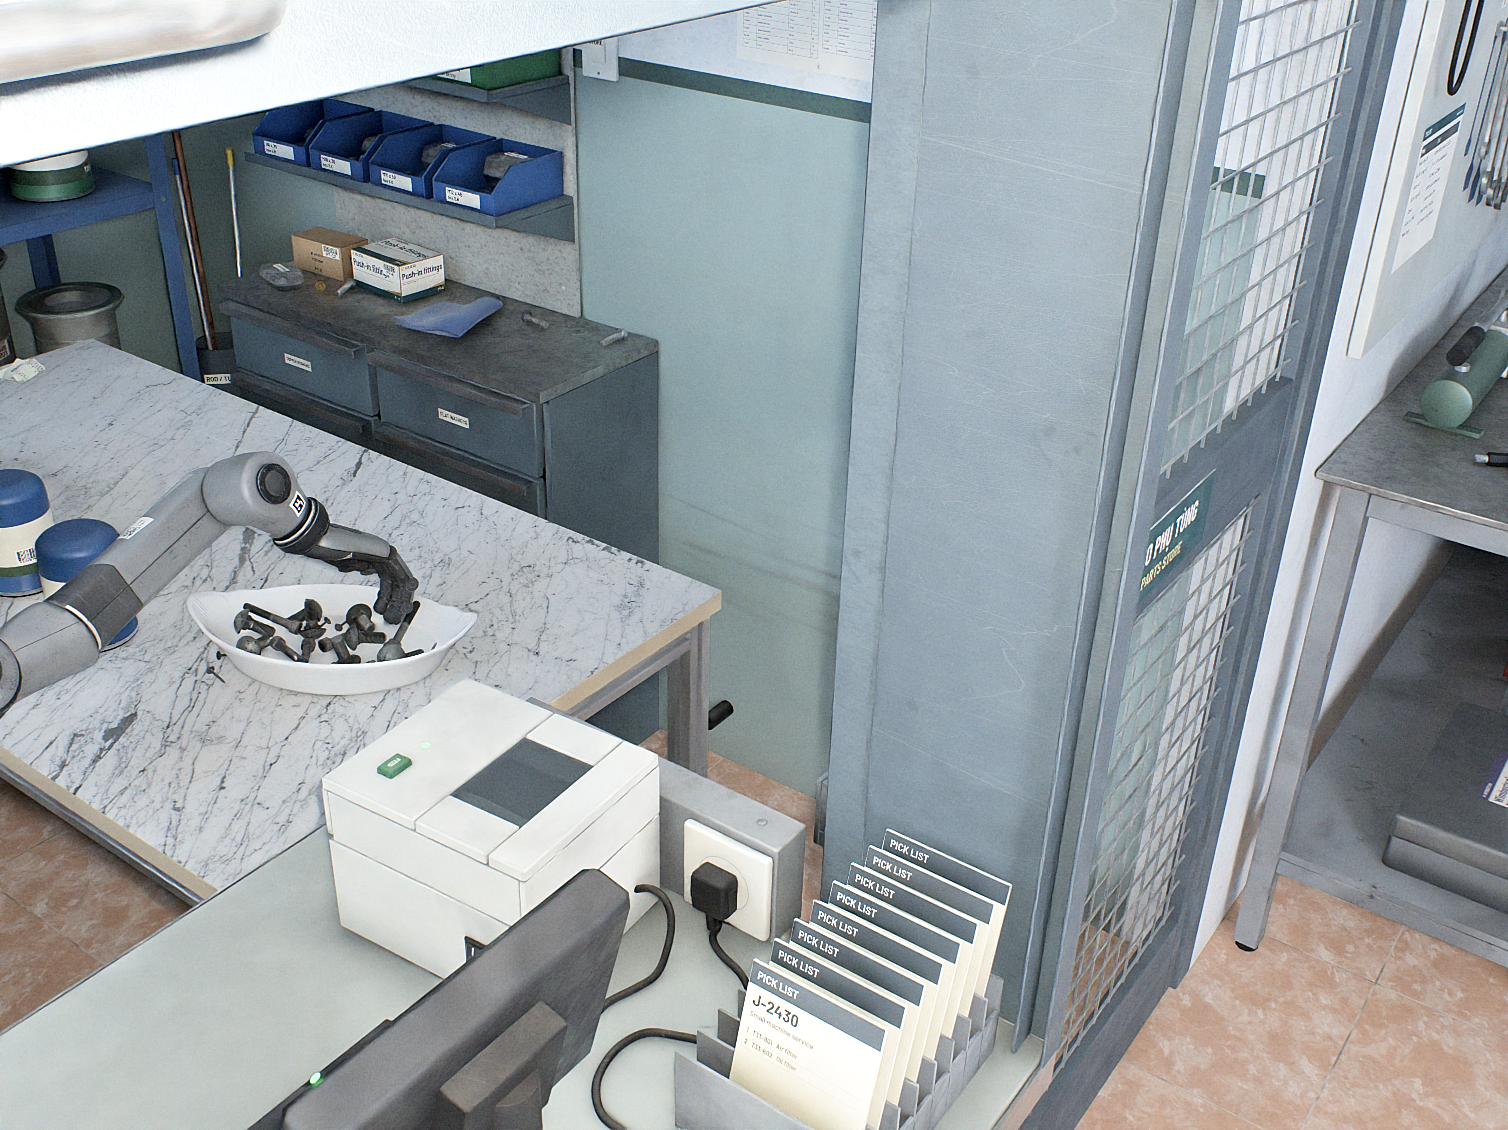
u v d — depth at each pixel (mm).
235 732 1649
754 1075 1049
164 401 2400
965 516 1027
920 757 1136
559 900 929
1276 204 1670
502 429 2524
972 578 1044
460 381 2530
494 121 2657
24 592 1873
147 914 2552
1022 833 1106
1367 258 2004
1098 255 899
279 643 1756
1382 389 2349
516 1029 886
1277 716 2463
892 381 1028
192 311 3396
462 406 2561
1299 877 2437
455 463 2594
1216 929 2596
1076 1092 2134
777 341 2504
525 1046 879
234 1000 1186
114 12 259
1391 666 2923
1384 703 2813
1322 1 1826
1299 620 2371
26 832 2723
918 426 1021
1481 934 2291
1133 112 854
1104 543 964
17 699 1427
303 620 1812
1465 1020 2431
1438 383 2220
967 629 1063
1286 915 2632
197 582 1921
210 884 1440
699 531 2777
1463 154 2196
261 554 1988
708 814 1242
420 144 2695
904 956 1052
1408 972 2520
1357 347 2051
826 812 1229
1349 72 1738
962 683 1085
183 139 3216
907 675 1112
